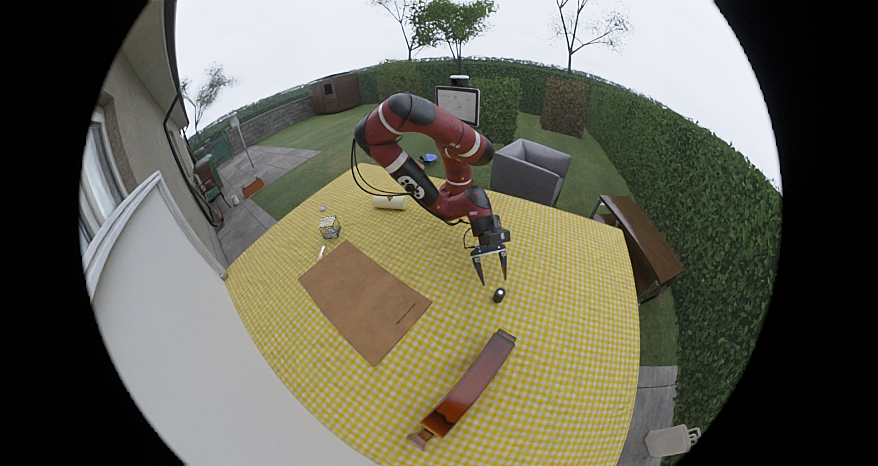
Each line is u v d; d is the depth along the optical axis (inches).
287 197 111.48
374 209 41.70
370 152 22.30
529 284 26.15
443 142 22.44
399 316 23.75
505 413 13.32
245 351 13.75
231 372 7.98
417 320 23.42
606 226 33.35
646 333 34.01
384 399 15.46
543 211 38.50
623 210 59.88
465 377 15.48
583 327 19.36
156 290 4.50
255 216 97.68
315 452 6.24
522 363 17.71
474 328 22.11
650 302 41.92
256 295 24.62
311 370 17.13
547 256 29.65
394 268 30.01
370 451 10.09
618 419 7.37
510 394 15.02
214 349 8.26
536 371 16.55
